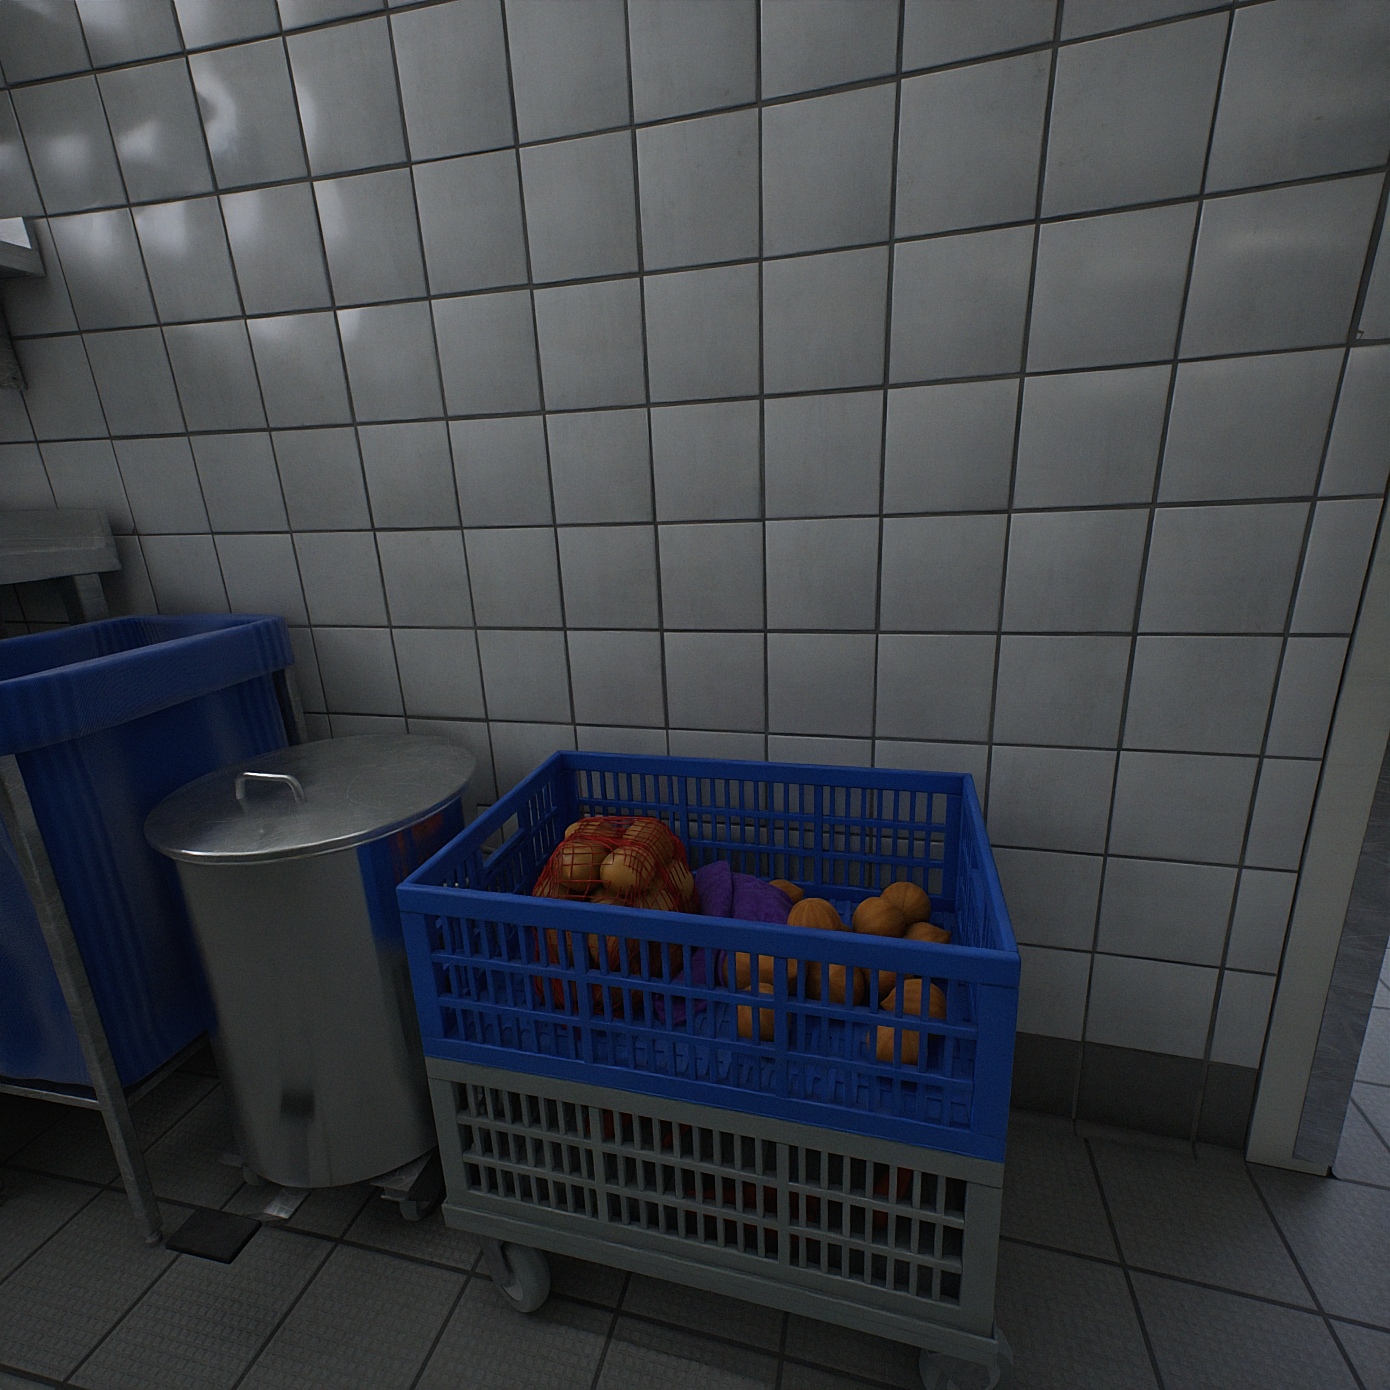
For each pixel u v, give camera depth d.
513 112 0.921
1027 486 0.892
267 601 1.230
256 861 0.825
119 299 1.134
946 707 0.994
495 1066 0.799
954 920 1.013
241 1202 1.078
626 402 0.985
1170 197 0.783
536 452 1.037
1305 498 0.830
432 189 0.970
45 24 1.040
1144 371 0.831
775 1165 0.907
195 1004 1.082
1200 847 0.964
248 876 0.833
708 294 0.921
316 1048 0.904
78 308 1.157
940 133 0.816
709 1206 0.780
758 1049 0.703
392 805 0.902
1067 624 0.926
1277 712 0.897
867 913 0.892
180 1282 0.979
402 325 1.033
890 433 0.913
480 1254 0.986
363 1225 1.033
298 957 0.867
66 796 0.895
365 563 1.160
